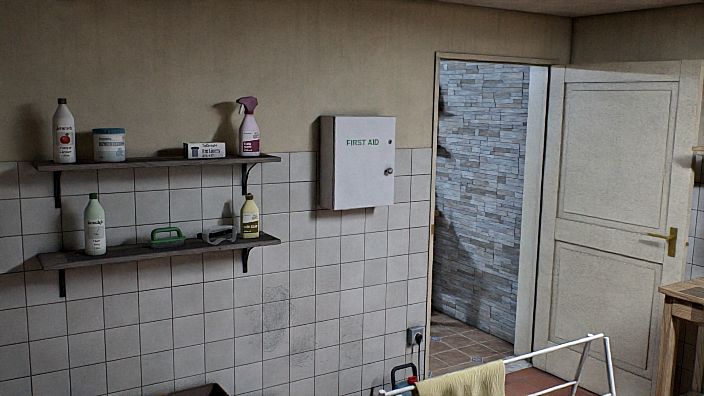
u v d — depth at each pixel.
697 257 3.487
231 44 2.937
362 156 3.210
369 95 3.364
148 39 2.743
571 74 3.903
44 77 2.553
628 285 3.694
